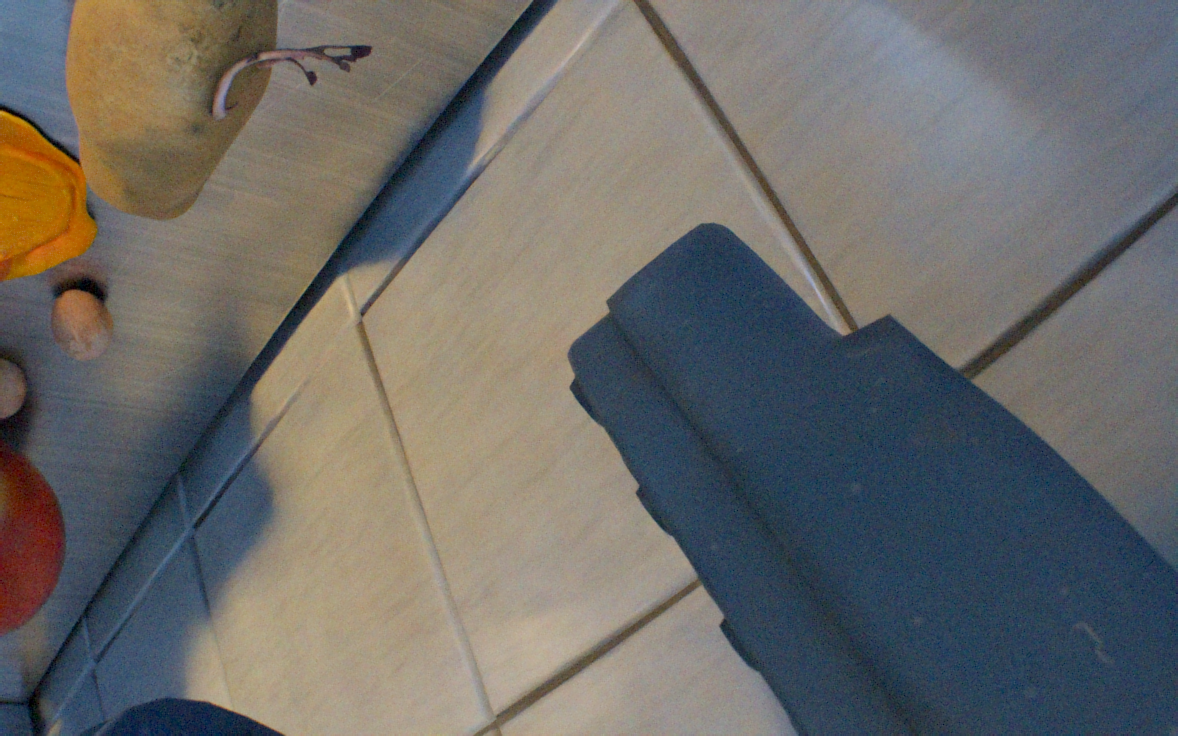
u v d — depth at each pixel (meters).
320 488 0.374
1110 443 0.185
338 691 0.351
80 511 0.436
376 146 0.335
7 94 0.261
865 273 0.231
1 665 0.527
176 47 0.209
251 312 0.377
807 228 0.244
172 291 0.352
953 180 0.218
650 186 0.281
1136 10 0.190
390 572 0.338
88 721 0.524
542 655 0.284
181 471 0.462
